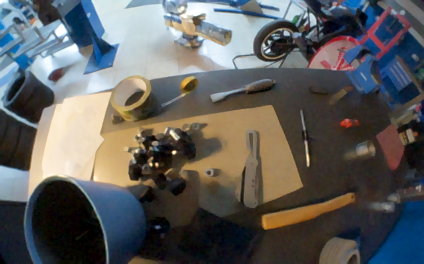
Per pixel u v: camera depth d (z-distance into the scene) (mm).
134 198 212
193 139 322
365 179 325
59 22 2073
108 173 263
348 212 278
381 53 1712
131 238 142
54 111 302
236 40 1884
